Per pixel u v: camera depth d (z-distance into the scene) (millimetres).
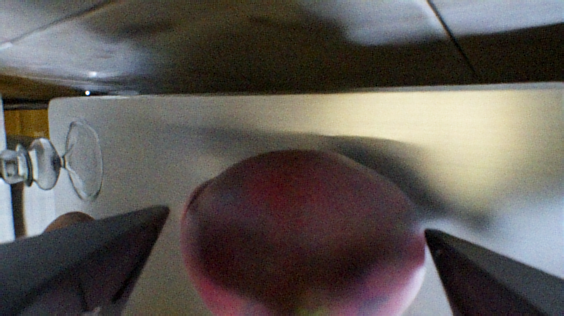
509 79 306
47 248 64
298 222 74
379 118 123
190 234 98
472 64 232
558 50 180
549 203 94
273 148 156
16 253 61
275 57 226
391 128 120
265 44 186
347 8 121
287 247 73
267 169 87
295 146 148
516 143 97
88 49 217
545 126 93
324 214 74
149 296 244
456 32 150
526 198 97
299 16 132
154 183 225
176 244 215
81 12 143
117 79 422
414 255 80
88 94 628
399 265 77
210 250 85
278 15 131
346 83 384
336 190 78
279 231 74
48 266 57
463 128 106
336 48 191
